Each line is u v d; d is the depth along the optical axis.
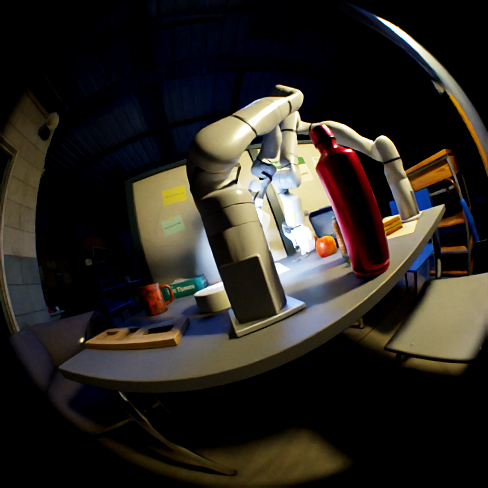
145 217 0.915
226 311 0.341
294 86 3.063
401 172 0.406
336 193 0.248
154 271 0.876
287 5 0.727
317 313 0.200
